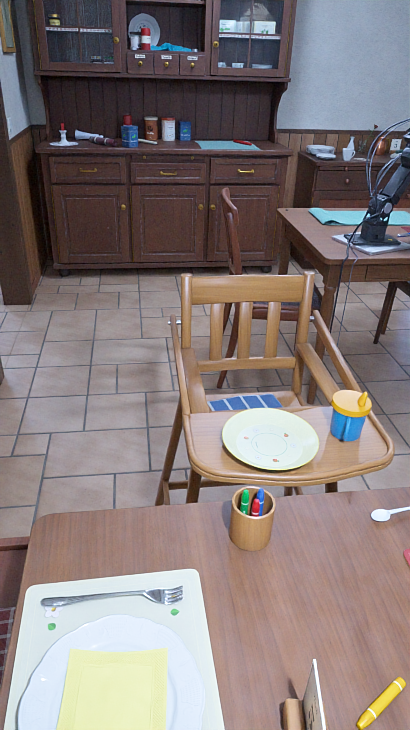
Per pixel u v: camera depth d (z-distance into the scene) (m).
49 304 3.334
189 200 3.536
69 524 0.836
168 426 2.269
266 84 3.657
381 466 0.979
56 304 3.337
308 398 2.433
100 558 0.781
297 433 1.044
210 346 1.415
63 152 3.264
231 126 3.773
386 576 0.768
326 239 2.234
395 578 0.766
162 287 3.636
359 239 2.169
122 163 3.355
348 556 0.798
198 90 3.622
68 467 2.022
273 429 1.058
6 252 3.126
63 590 0.726
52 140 3.518
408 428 2.304
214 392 2.508
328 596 0.737
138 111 3.643
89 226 3.541
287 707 0.581
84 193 3.422
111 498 1.886
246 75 3.313
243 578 0.758
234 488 1.949
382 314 2.885
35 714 0.574
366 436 1.054
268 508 0.815
